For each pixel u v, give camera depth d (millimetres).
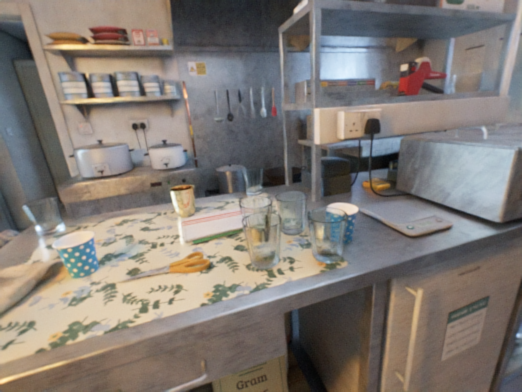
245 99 2565
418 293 610
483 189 703
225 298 486
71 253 553
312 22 775
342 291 530
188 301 485
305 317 1241
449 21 982
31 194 3265
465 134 885
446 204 811
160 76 2271
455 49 2730
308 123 2678
